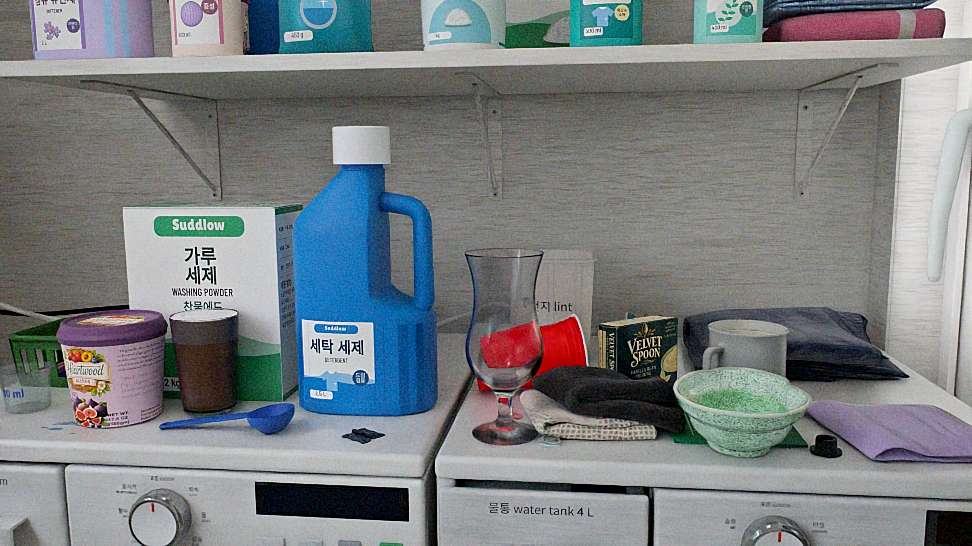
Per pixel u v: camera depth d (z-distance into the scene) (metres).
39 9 1.026
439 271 1.421
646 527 0.768
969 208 1.190
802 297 1.352
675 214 1.358
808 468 0.749
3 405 0.963
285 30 1.000
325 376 0.910
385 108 1.393
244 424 0.887
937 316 1.243
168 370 0.979
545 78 1.099
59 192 1.488
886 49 0.894
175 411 0.935
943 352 1.233
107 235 1.488
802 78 1.127
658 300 1.381
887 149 1.256
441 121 1.384
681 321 1.382
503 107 1.368
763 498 0.750
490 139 1.374
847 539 0.745
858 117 1.302
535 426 0.837
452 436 0.843
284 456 0.805
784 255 1.346
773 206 1.337
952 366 1.216
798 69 1.010
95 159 1.470
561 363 0.974
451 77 1.076
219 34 1.005
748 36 0.932
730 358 0.879
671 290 1.376
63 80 1.075
